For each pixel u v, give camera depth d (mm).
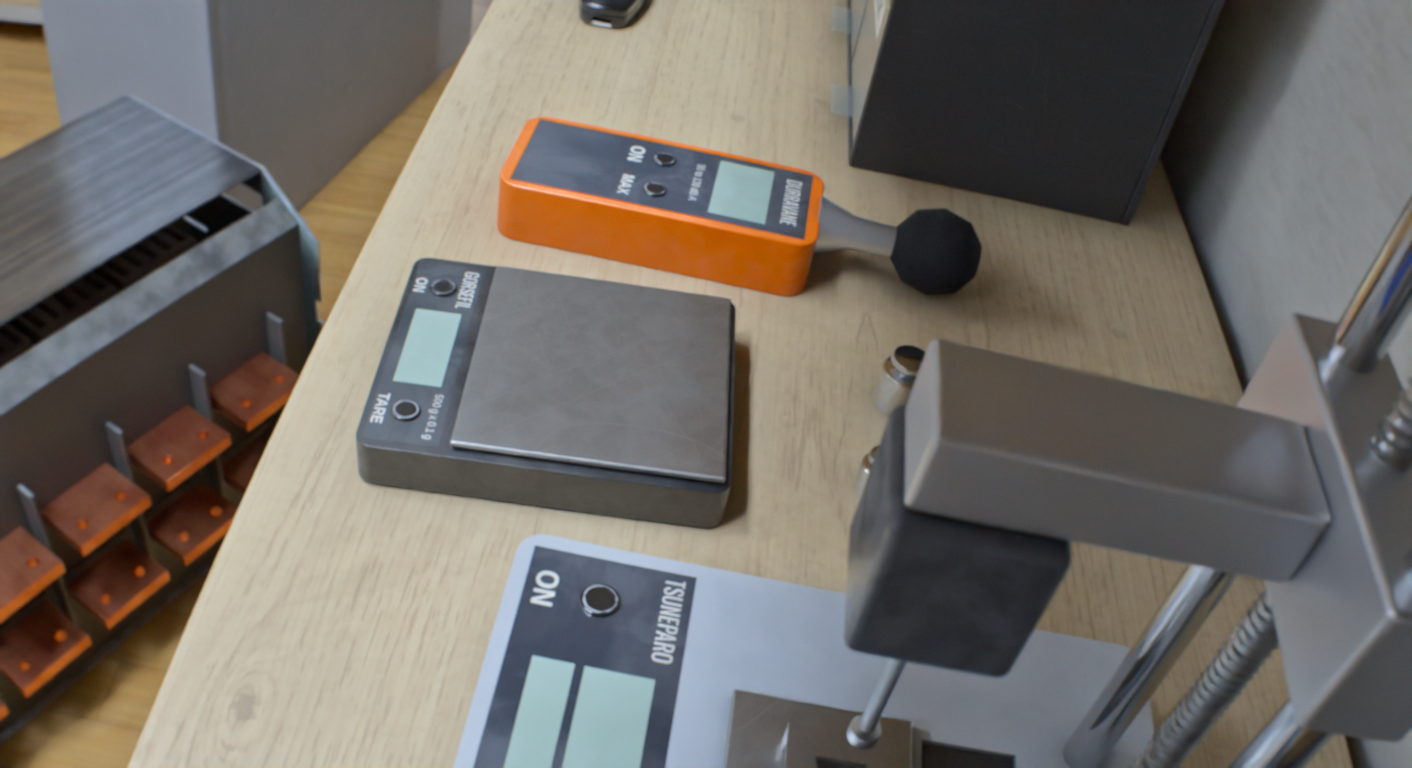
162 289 1191
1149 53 549
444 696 364
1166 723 290
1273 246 553
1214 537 221
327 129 1970
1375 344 231
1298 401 238
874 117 589
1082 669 375
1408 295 222
